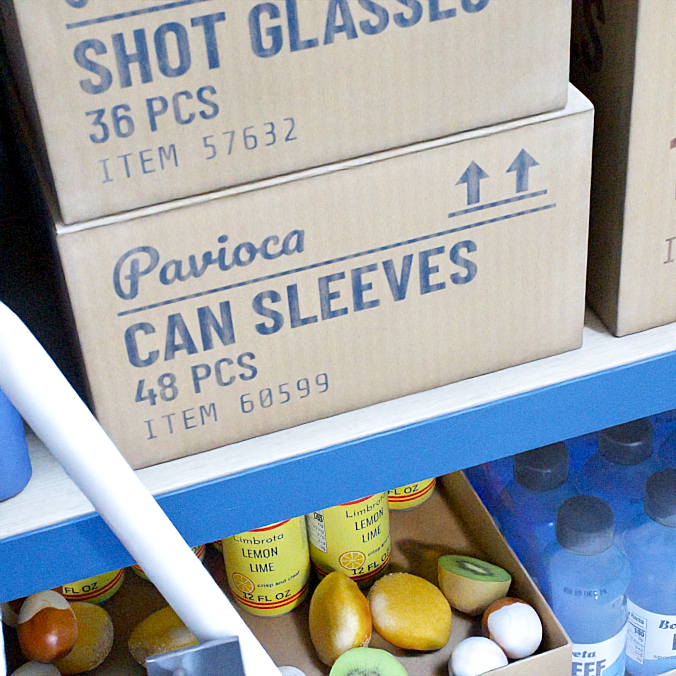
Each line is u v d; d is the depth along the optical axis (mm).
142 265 702
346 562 1104
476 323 795
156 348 733
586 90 789
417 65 687
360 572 1112
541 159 744
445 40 684
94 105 645
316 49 665
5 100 809
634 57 728
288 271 732
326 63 671
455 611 1112
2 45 782
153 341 730
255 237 714
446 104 705
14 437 743
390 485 814
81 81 636
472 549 1162
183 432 771
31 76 628
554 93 723
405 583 1088
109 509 604
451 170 729
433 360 800
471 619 1105
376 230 736
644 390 837
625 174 771
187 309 726
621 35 735
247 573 1081
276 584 1087
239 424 781
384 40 674
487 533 1136
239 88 664
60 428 571
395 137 707
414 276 761
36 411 564
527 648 1039
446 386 815
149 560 627
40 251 897
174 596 645
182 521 778
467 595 1078
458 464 822
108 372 732
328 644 1052
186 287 718
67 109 642
